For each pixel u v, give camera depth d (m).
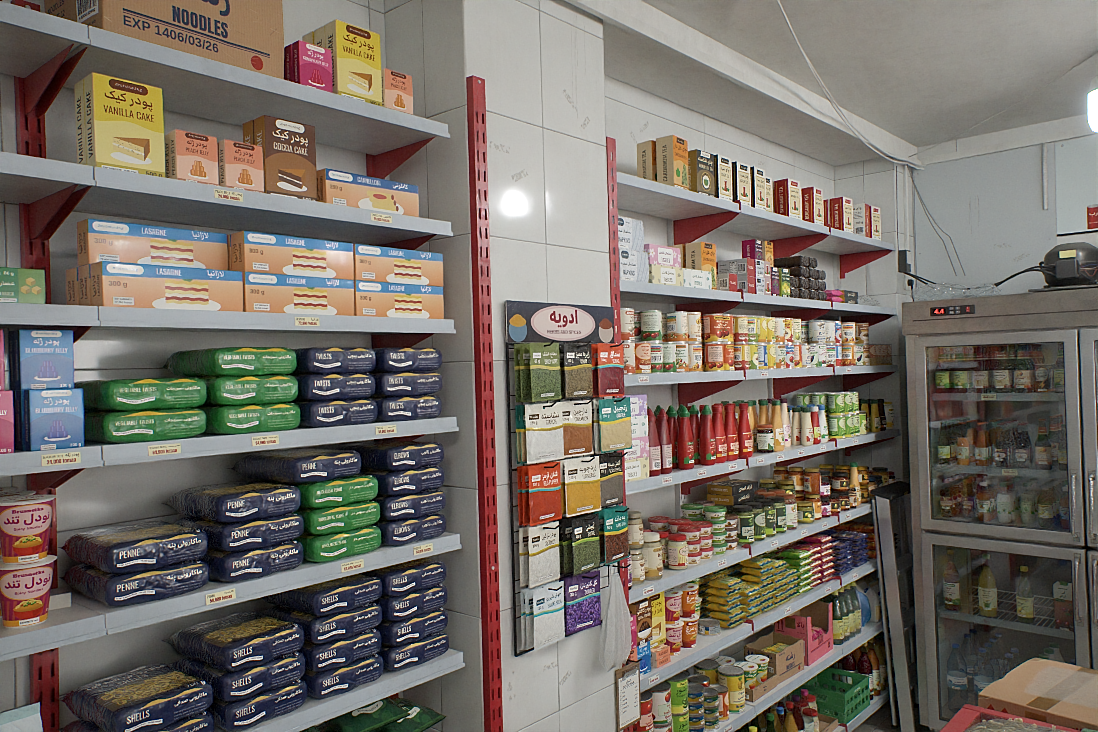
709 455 3.090
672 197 2.994
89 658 1.784
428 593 2.074
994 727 1.891
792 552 3.691
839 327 4.018
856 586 4.347
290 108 1.909
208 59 1.672
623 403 2.534
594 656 2.525
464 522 2.212
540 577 2.257
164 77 1.701
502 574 2.240
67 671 1.753
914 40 3.166
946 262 4.645
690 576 2.950
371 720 1.997
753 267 3.379
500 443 2.246
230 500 1.696
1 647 1.388
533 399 2.220
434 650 2.085
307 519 1.844
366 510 1.940
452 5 2.210
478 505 2.178
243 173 1.746
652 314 2.862
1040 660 2.487
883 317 4.577
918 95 3.819
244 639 1.723
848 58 3.325
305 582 1.797
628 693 2.632
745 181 3.351
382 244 2.314
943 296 4.657
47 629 1.437
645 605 2.761
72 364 1.518
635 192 2.890
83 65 1.631
